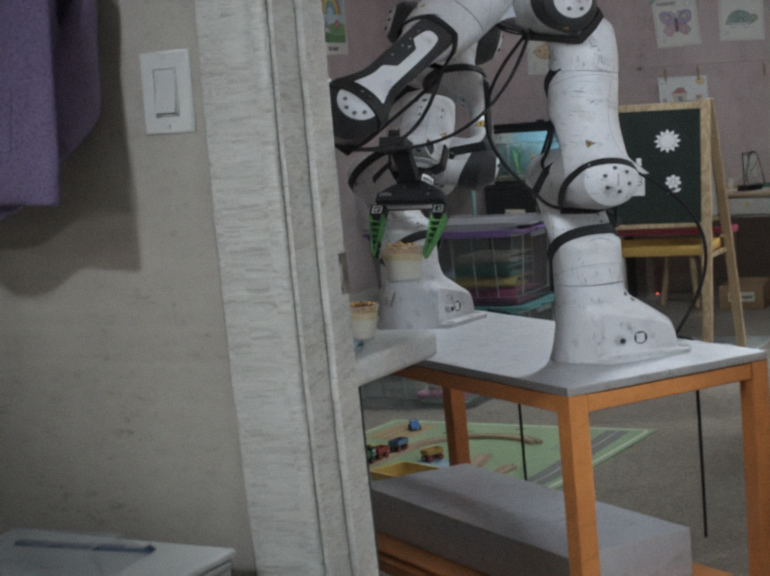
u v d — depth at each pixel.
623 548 2.487
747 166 7.087
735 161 7.495
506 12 2.405
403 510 2.881
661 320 2.492
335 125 2.191
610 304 2.466
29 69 1.742
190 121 1.823
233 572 1.881
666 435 4.550
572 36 2.409
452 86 2.756
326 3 7.622
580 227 2.473
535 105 7.844
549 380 2.328
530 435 4.655
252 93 1.784
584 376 2.342
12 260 1.954
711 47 7.477
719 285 7.577
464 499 2.853
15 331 1.965
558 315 2.496
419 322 2.943
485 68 7.922
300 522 1.826
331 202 1.860
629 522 2.619
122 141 1.869
